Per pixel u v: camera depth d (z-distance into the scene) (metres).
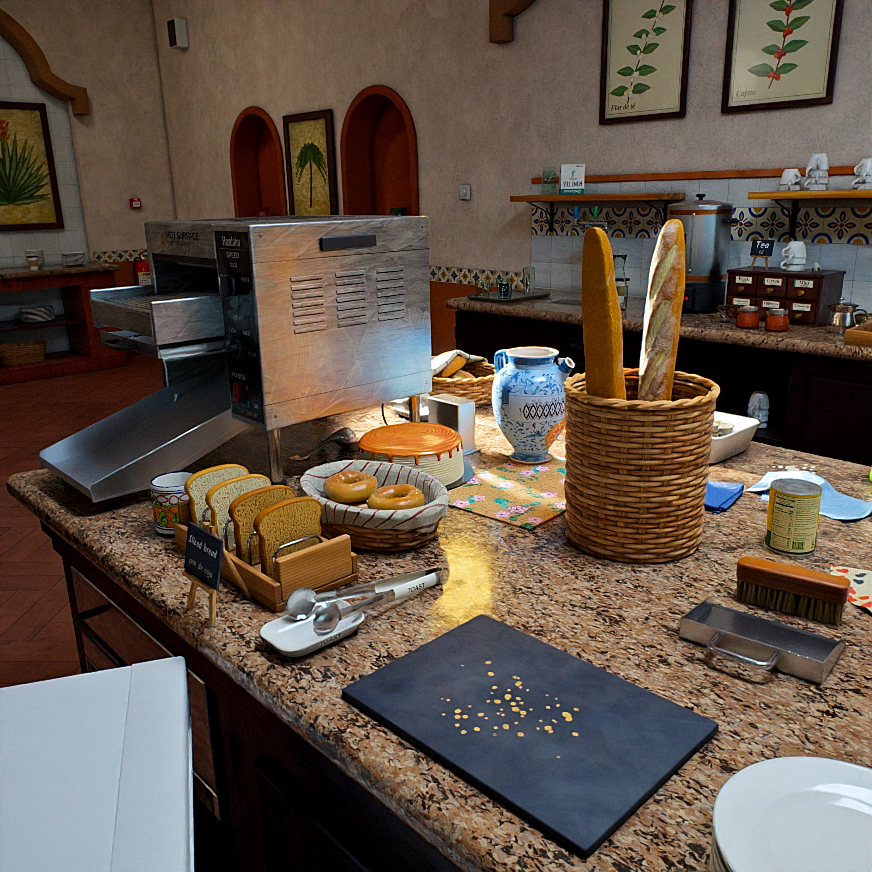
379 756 0.828
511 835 0.723
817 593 1.052
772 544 1.269
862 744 0.830
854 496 1.482
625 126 4.079
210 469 1.317
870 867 0.603
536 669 0.953
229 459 1.770
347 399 1.622
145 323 1.474
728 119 3.686
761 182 3.624
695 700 0.906
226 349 1.494
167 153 7.730
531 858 0.697
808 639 1.017
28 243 7.159
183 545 1.312
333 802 1.042
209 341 1.646
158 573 1.241
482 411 2.108
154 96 7.544
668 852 0.701
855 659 0.977
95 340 7.170
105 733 0.945
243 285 1.458
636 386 1.372
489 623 1.057
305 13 5.770
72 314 7.323
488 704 0.890
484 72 4.677
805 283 3.222
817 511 1.237
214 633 1.071
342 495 1.372
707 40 3.681
